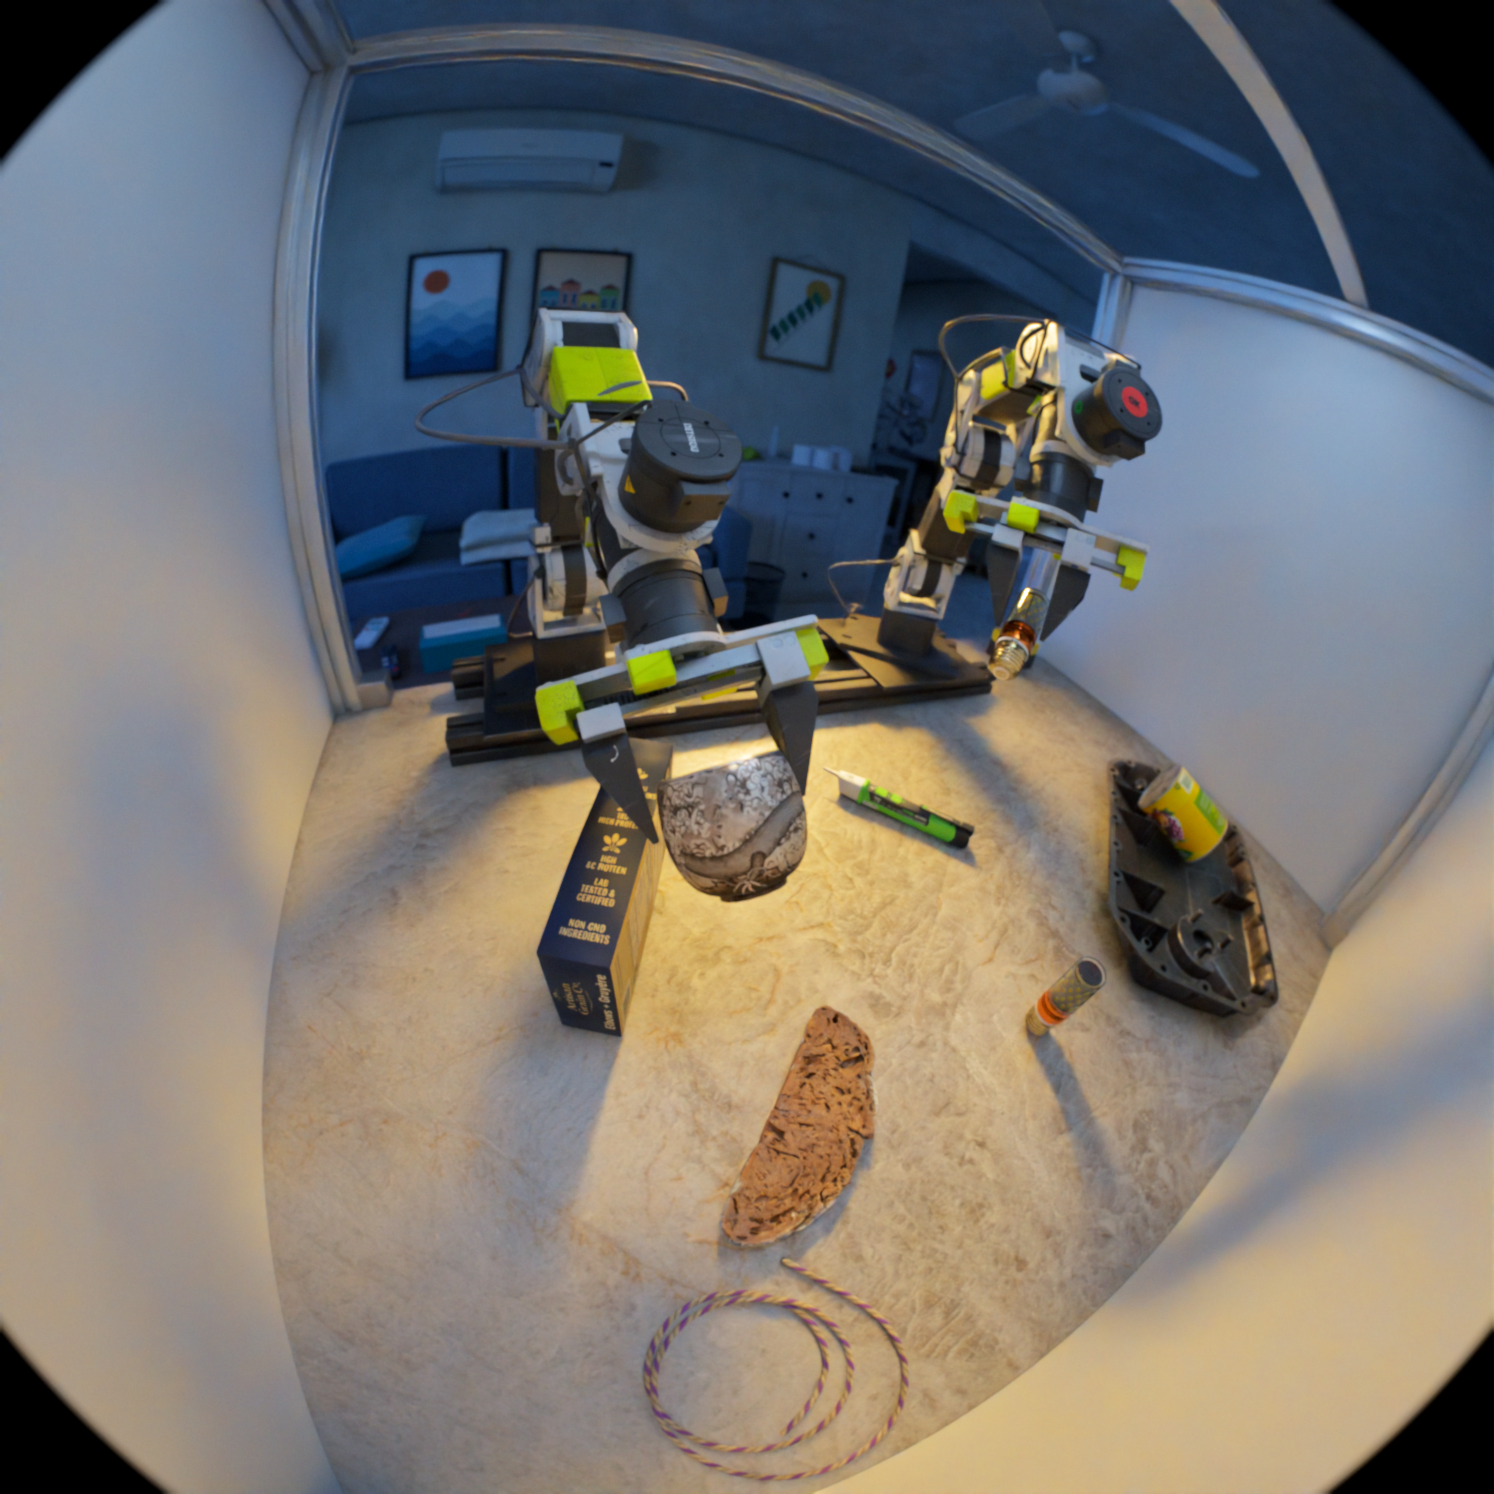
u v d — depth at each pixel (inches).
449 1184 8.93
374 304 59.18
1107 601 32.50
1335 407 13.34
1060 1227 9.09
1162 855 21.55
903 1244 9.18
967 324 138.22
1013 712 30.84
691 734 24.70
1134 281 21.38
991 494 21.65
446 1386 4.60
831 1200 9.79
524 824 18.92
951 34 21.12
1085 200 52.70
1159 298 20.70
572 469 11.57
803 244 80.80
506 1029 12.73
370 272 54.76
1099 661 34.09
